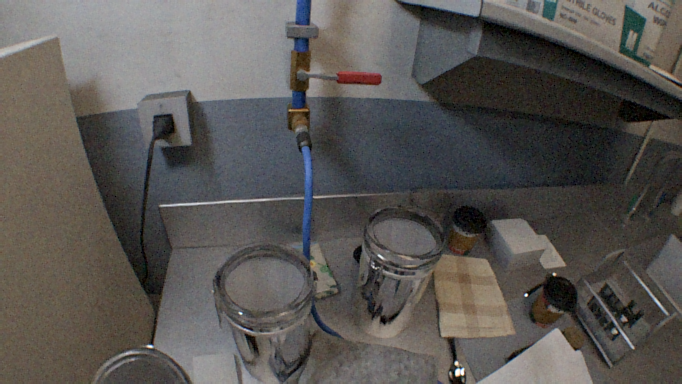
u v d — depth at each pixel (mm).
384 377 452
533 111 633
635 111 614
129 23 371
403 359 467
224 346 482
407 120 593
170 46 416
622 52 359
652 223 919
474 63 540
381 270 424
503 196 752
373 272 433
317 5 432
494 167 713
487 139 658
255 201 611
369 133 595
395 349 484
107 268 459
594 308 537
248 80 485
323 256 649
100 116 447
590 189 834
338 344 475
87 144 469
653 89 376
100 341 390
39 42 248
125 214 582
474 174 714
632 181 919
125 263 537
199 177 574
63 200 338
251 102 510
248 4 408
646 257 906
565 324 553
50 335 269
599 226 860
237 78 479
